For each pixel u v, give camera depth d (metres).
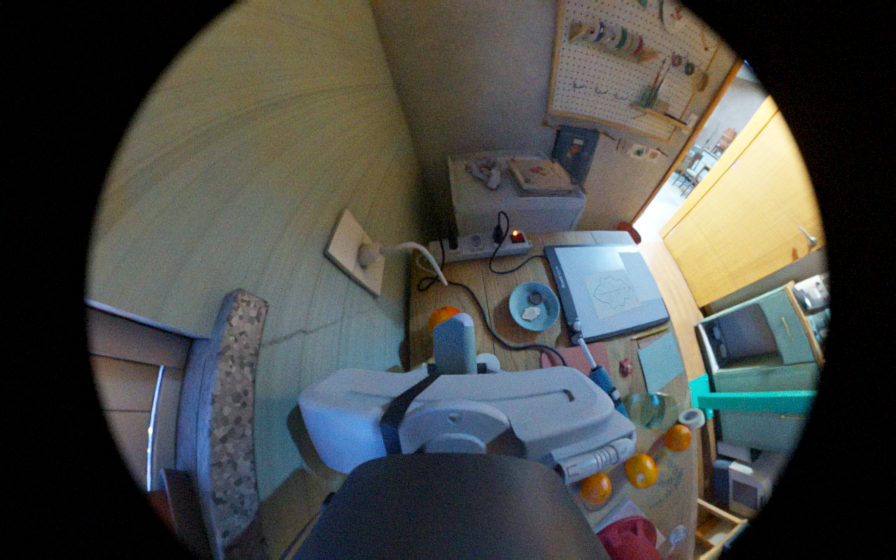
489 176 0.444
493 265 0.386
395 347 0.308
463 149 0.626
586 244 0.369
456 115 0.479
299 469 0.069
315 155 0.124
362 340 0.213
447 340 0.164
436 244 0.402
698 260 0.744
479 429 0.066
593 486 0.144
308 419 0.059
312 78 0.078
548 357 0.288
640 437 0.179
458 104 0.436
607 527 0.100
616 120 0.372
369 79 0.190
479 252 0.377
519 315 0.328
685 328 0.773
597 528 0.109
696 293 0.801
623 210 0.880
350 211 0.205
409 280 0.437
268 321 0.087
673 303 0.882
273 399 0.076
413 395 0.078
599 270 0.335
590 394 0.078
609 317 0.290
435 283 0.387
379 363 0.244
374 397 0.093
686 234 0.820
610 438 0.053
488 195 0.454
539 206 0.420
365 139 0.224
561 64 0.242
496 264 0.386
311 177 0.126
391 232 0.349
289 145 0.088
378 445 0.058
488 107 0.447
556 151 0.559
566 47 0.184
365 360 0.210
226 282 0.056
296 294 0.118
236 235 0.061
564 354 0.285
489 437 0.066
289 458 0.067
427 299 0.374
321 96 0.102
